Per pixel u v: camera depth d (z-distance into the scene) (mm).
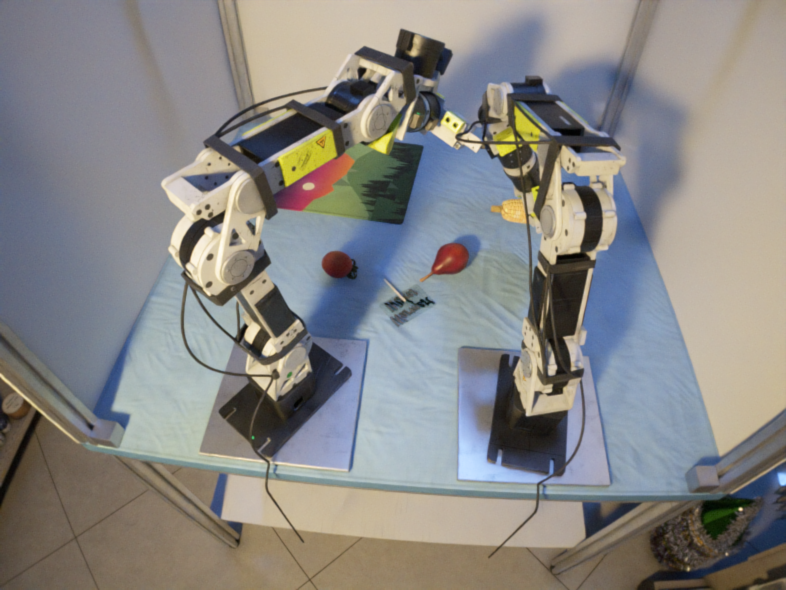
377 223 1122
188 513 1113
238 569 1415
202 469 803
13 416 1509
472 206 1168
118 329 867
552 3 1111
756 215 704
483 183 1230
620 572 1409
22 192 595
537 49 1210
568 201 537
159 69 917
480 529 1301
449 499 1358
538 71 1258
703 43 850
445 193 1199
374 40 1233
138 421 787
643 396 833
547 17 1140
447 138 712
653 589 1254
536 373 674
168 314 939
